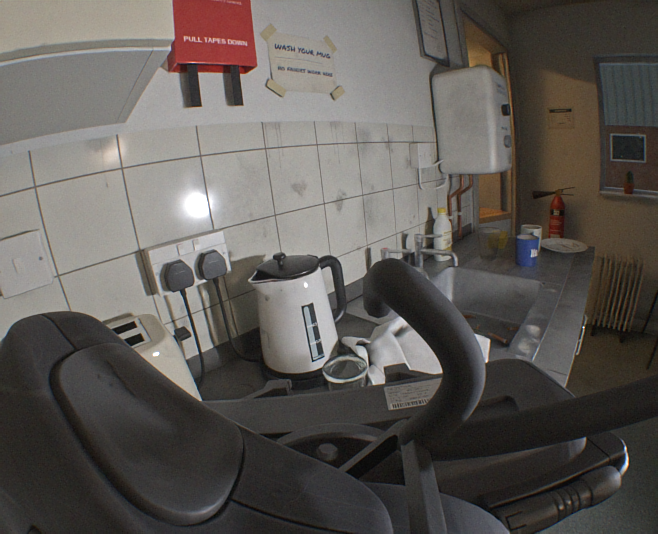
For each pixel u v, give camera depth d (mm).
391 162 950
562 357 497
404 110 979
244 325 676
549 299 710
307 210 752
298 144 705
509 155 1082
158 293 513
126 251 489
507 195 2076
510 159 1096
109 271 472
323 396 140
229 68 562
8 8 119
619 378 1336
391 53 899
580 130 1687
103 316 471
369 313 64
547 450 73
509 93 1822
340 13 733
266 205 673
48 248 397
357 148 839
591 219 1804
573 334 554
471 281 999
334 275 651
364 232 906
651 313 1565
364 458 55
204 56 481
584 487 59
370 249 935
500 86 966
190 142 537
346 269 875
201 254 542
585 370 1498
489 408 105
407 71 968
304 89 697
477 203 1466
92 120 383
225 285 633
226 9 485
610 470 60
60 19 153
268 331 544
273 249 702
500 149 997
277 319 529
